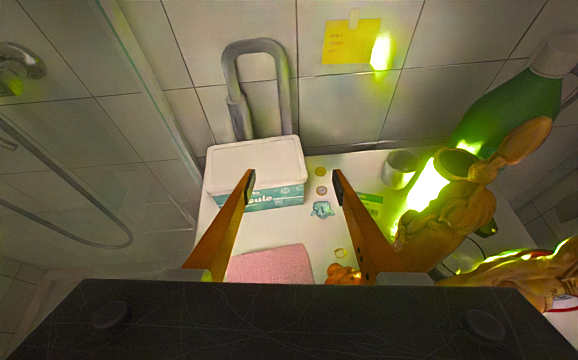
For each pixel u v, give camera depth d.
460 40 0.457
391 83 0.521
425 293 0.055
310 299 0.054
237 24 0.414
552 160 0.771
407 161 0.512
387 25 0.429
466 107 0.583
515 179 0.847
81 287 0.058
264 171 0.440
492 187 0.508
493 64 0.498
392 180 0.497
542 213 0.935
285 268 0.434
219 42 0.436
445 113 0.594
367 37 0.442
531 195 0.943
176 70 0.471
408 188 0.518
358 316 0.051
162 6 0.389
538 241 0.959
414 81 0.520
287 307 0.053
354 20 0.418
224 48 0.444
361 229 0.103
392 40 0.450
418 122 0.613
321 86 0.518
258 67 0.477
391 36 0.444
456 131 0.420
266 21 0.413
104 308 0.051
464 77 0.518
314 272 0.436
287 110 0.512
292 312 0.052
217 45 0.440
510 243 0.443
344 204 0.136
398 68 0.495
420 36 0.446
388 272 0.078
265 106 0.550
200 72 0.478
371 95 0.542
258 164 0.450
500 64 0.499
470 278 0.205
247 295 0.056
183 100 0.525
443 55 0.478
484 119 0.370
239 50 0.407
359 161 0.565
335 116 0.584
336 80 0.508
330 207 0.505
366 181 0.534
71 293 0.056
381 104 0.563
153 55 0.446
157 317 0.051
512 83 0.343
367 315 0.051
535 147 0.169
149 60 0.453
